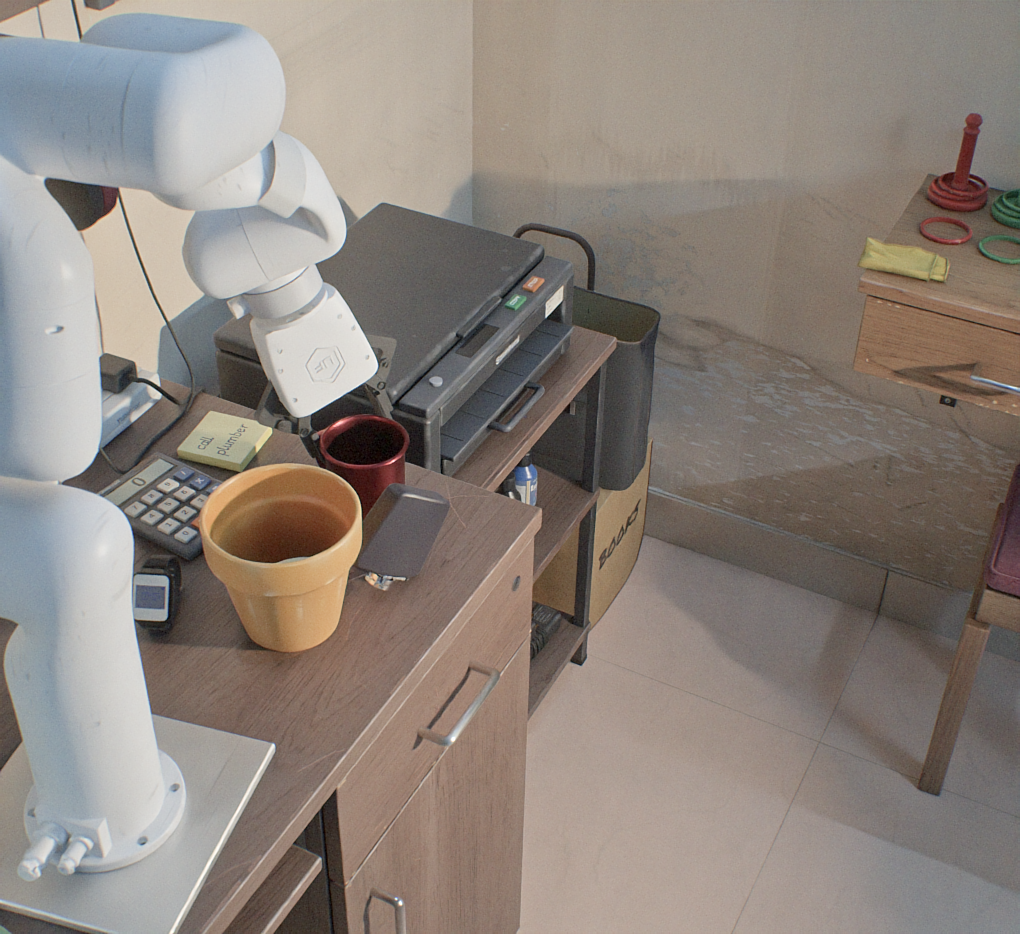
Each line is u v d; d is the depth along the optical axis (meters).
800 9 1.990
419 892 1.501
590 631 2.436
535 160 2.327
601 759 2.215
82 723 1.037
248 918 1.220
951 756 2.115
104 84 0.868
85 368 0.923
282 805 1.180
